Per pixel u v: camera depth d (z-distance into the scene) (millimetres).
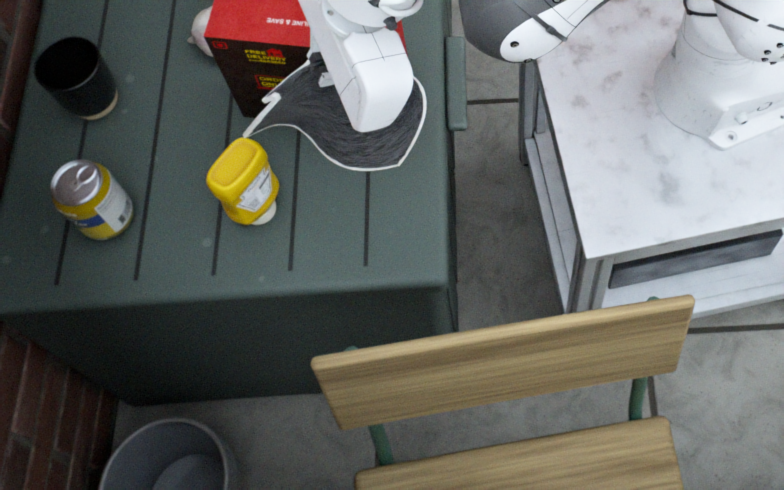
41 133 1380
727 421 1799
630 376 1232
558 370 1176
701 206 1404
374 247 1314
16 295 1274
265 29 1224
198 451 1736
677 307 1094
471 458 1338
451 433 1777
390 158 1245
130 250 1304
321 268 1299
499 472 1331
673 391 1821
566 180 1418
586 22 1543
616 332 1117
